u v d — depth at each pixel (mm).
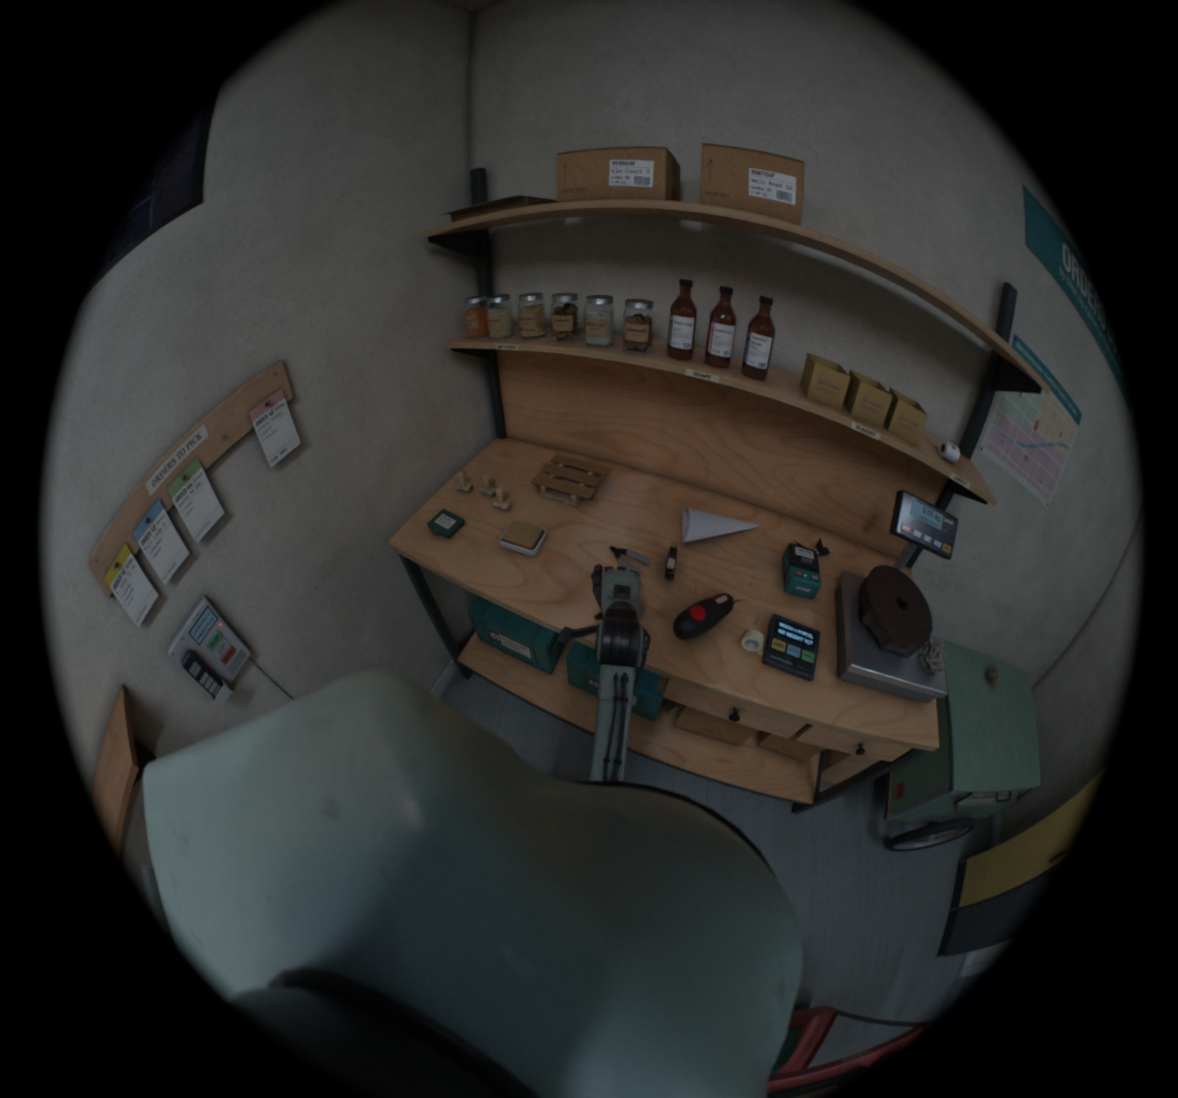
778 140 458
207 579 472
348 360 747
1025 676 631
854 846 947
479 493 1197
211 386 387
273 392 551
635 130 588
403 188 629
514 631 1382
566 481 1221
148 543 280
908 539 649
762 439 1008
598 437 1281
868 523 969
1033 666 689
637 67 426
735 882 58
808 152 441
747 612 858
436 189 731
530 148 705
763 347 689
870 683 648
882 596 659
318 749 53
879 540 977
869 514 951
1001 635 810
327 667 907
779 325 807
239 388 462
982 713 636
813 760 1141
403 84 362
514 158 740
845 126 319
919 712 589
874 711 625
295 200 366
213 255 244
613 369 1091
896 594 659
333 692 64
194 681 407
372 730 59
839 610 807
